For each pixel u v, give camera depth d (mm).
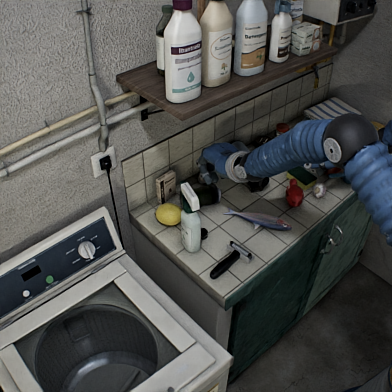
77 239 1245
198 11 1120
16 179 1119
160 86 1117
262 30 1091
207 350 1092
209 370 1047
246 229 1451
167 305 1200
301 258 1591
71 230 1231
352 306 2219
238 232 1440
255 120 1760
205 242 1407
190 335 1111
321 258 1761
